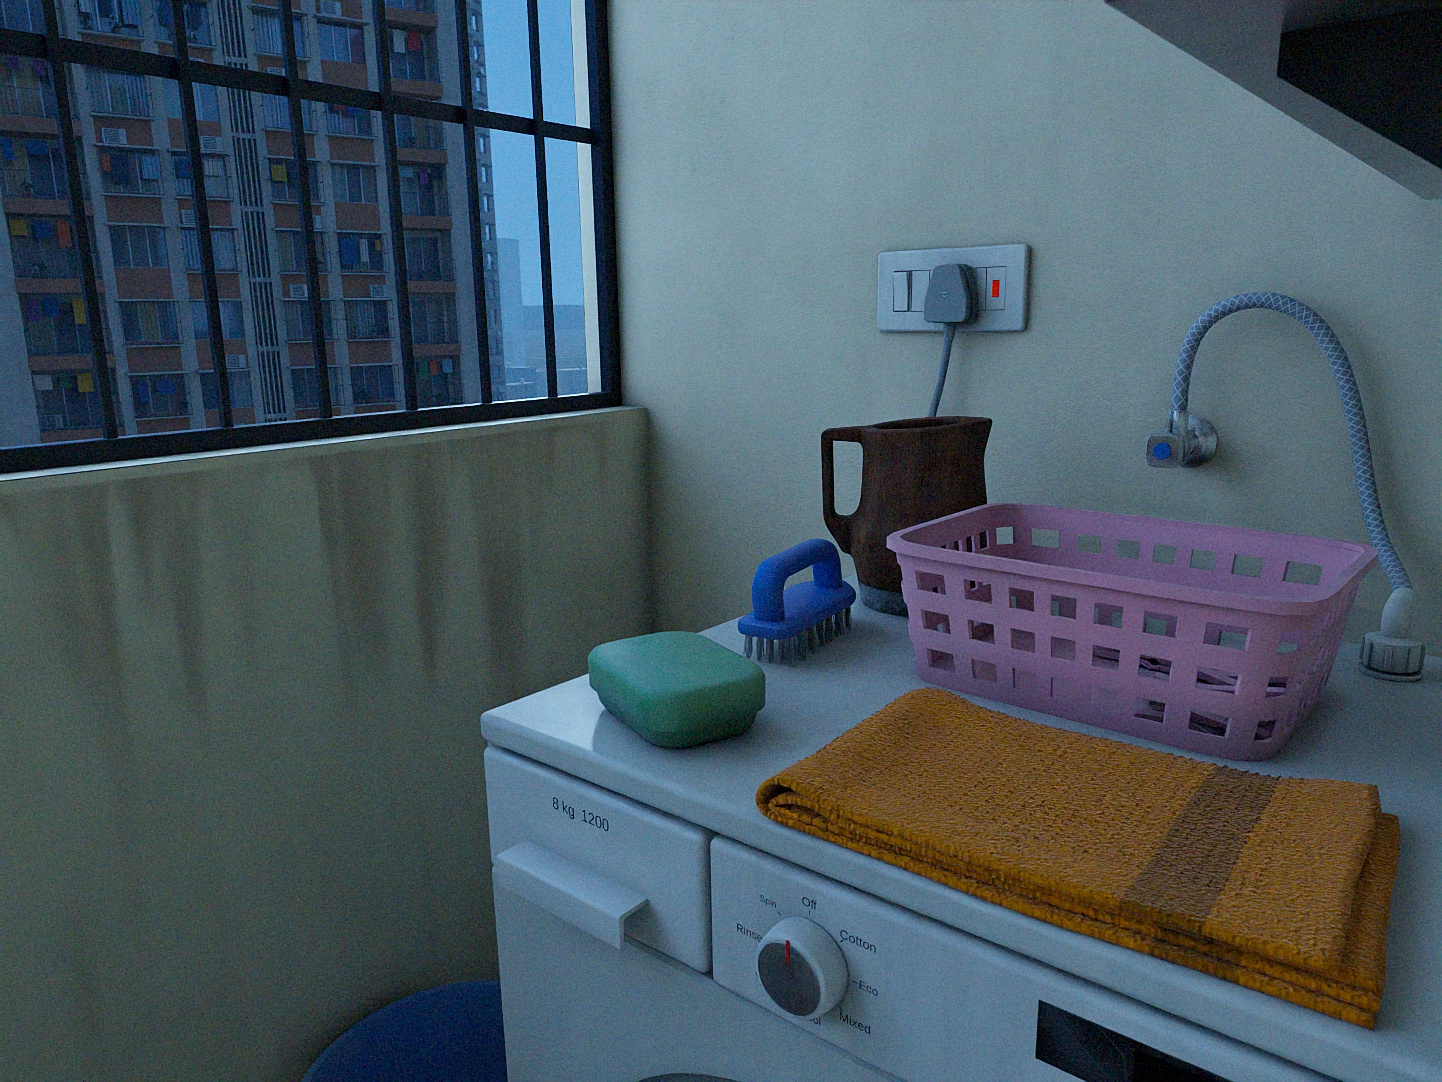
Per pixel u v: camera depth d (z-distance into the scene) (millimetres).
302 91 1075
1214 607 616
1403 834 545
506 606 1292
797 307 1250
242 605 1029
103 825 953
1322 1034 400
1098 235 1008
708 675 676
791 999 551
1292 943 421
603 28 1358
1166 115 949
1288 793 553
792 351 1267
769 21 1203
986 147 1064
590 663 724
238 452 1015
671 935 637
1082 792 561
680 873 621
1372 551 706
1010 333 1083
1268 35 310
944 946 505
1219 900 453
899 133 1123
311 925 1135
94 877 953
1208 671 732
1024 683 765
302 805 1108
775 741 676
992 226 1075
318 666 1102
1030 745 621
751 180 1260
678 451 1420
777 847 568
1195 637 629
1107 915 460
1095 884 466
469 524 1232
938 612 752
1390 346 871
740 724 679
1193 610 625
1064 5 990
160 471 952
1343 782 563
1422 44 286
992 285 1078
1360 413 869
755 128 1243
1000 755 609
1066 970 467
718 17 1248
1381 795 588
